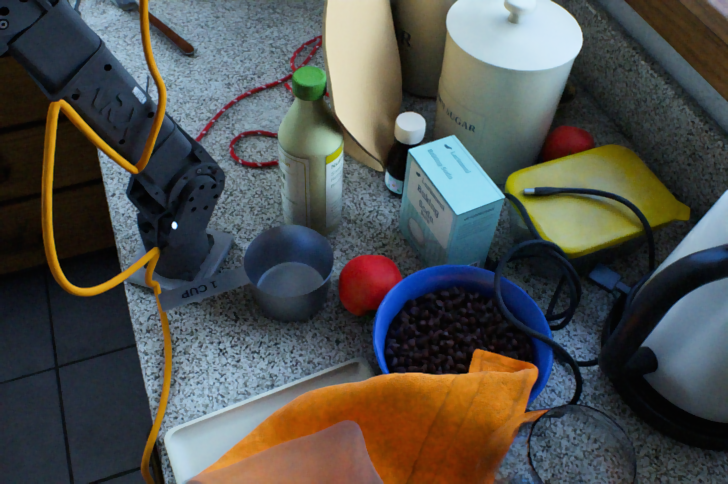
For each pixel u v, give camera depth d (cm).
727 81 69.1
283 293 69.3
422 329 61.7
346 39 67.8
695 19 70.9
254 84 88.9
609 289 66.6
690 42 72.4
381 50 75.5
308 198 68.5
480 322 62.0
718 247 49.1
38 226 158.2
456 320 62.1
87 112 48.9
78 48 45.3
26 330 168.7
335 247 73.3
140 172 55.2
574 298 63.9
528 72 66.4
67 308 173.1
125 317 172.4
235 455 57.0
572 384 64.7
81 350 166.1
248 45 93.8
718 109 73.0
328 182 67.5
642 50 80.7
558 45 68.2
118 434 153.8
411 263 72.5
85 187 154.9
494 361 58.8
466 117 73.1
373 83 73.1
